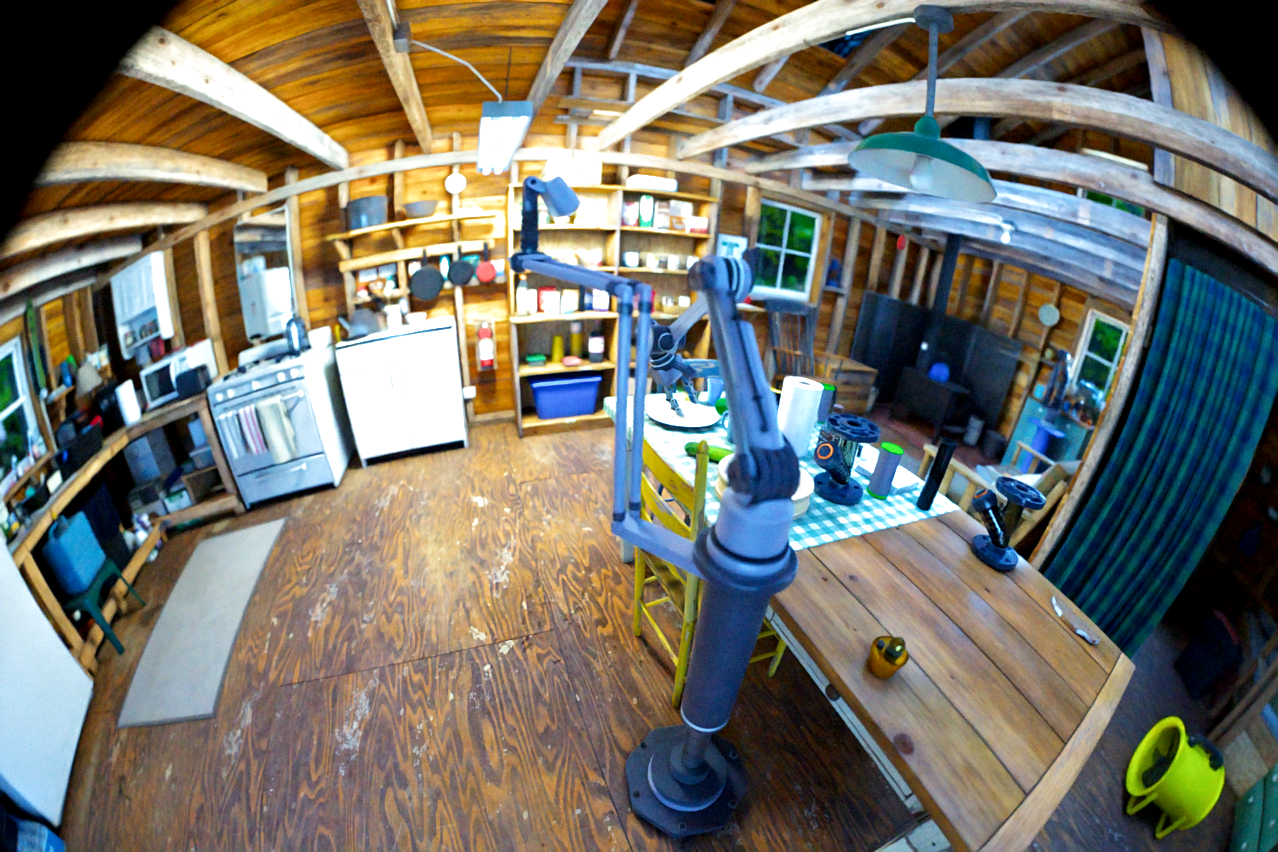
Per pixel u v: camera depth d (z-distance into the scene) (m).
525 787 1.160
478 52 0.849
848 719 0.755
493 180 2.218
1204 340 0.590
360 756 1.126
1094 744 0.531
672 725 1.386
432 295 2.430
